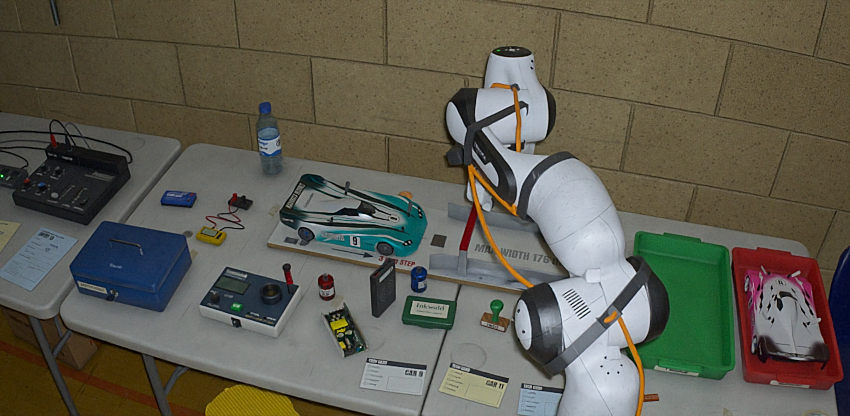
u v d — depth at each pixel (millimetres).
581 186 981
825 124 1732
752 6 1609
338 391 1446
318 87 2075
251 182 1991
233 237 1810
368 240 1725
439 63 1935
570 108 1917
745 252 1714
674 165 1936
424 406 1424
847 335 1865
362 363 1506
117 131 2195
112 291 1583
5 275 1661
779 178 1868
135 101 2283
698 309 1624
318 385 1456
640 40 1748
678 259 1761
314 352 1526
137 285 1553
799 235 1957
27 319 2275
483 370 1496
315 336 1562
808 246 1970
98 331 1551
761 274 1657
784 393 1422
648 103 1848
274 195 1947
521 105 1169
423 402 1440
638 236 1753
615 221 949
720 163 1893
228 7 1982
